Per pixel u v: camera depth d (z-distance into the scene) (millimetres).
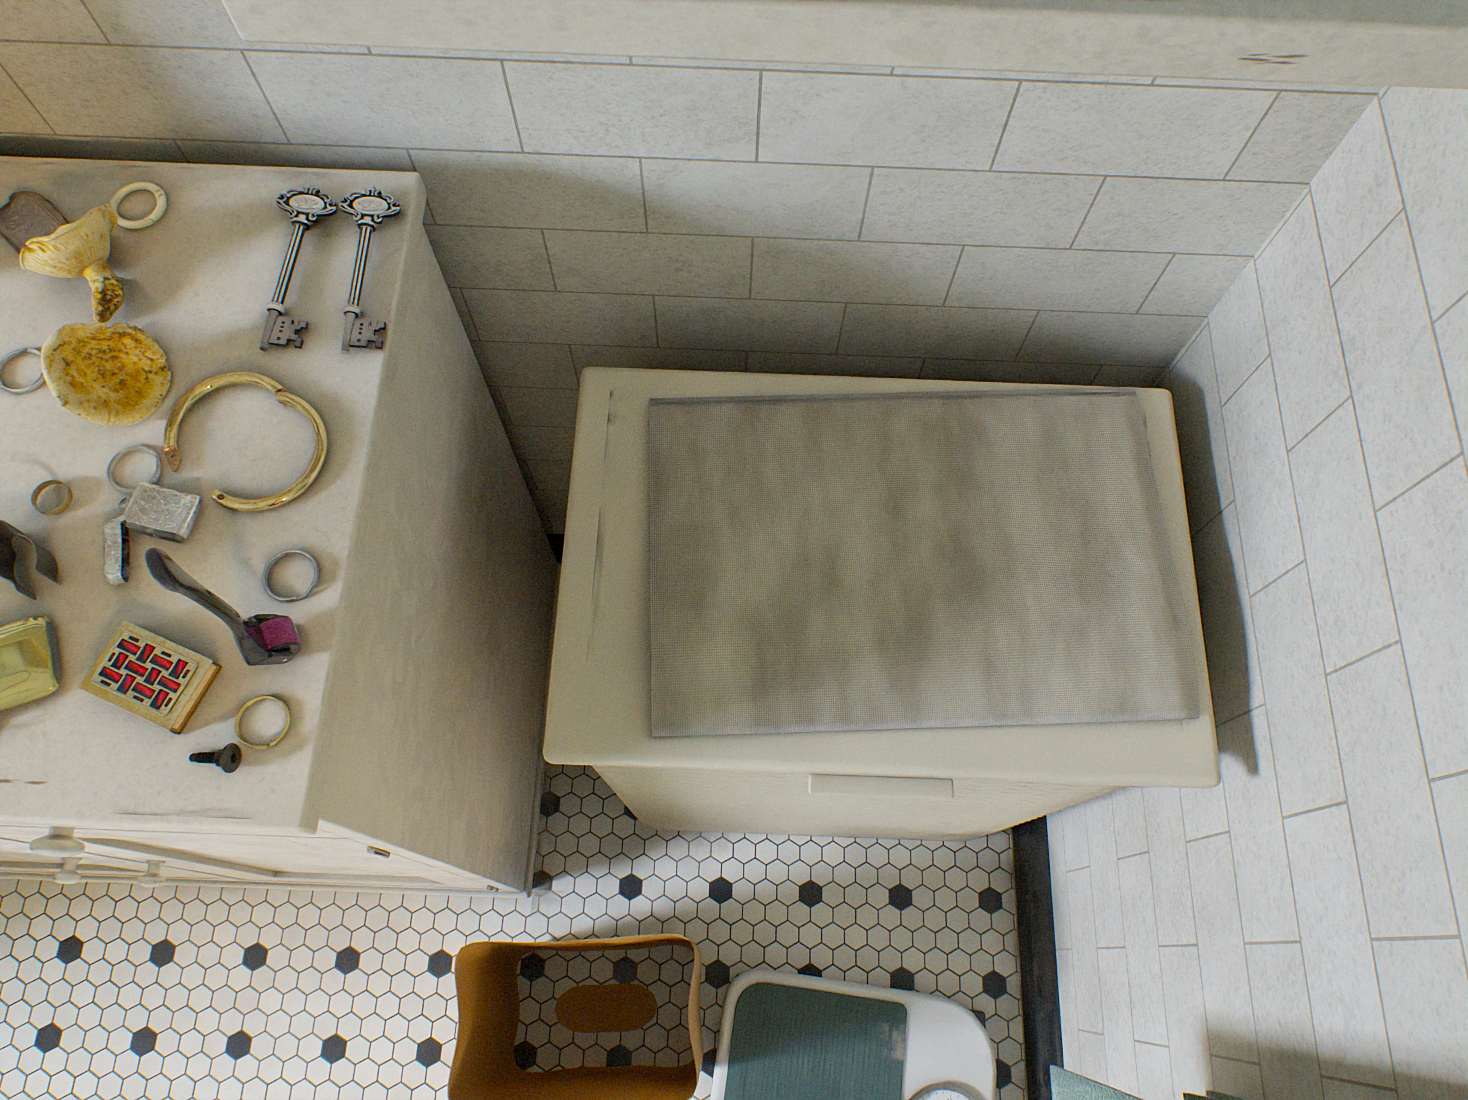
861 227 766
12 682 546
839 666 742
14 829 706
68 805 535
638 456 810
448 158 714
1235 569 790
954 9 256
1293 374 718
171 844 870
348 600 583
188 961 1248
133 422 608
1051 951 1175
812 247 789
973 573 769
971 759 730
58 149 719
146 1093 1198
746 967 1255
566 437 1093
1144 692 738
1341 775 644
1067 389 833
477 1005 1040
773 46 268
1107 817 1032
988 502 793
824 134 681
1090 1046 1055
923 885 1292
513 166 719
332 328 638
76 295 644
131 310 640
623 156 706
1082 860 1099
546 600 1282
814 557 773
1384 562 610
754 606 754
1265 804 733
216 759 533
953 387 836
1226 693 797
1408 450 592
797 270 816
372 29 267
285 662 556
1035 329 879
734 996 1196
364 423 615
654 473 797
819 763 727
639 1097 990
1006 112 658
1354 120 654
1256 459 764
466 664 901
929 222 758
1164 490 806
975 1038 1184
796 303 857
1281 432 731
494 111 673
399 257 657
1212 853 809
